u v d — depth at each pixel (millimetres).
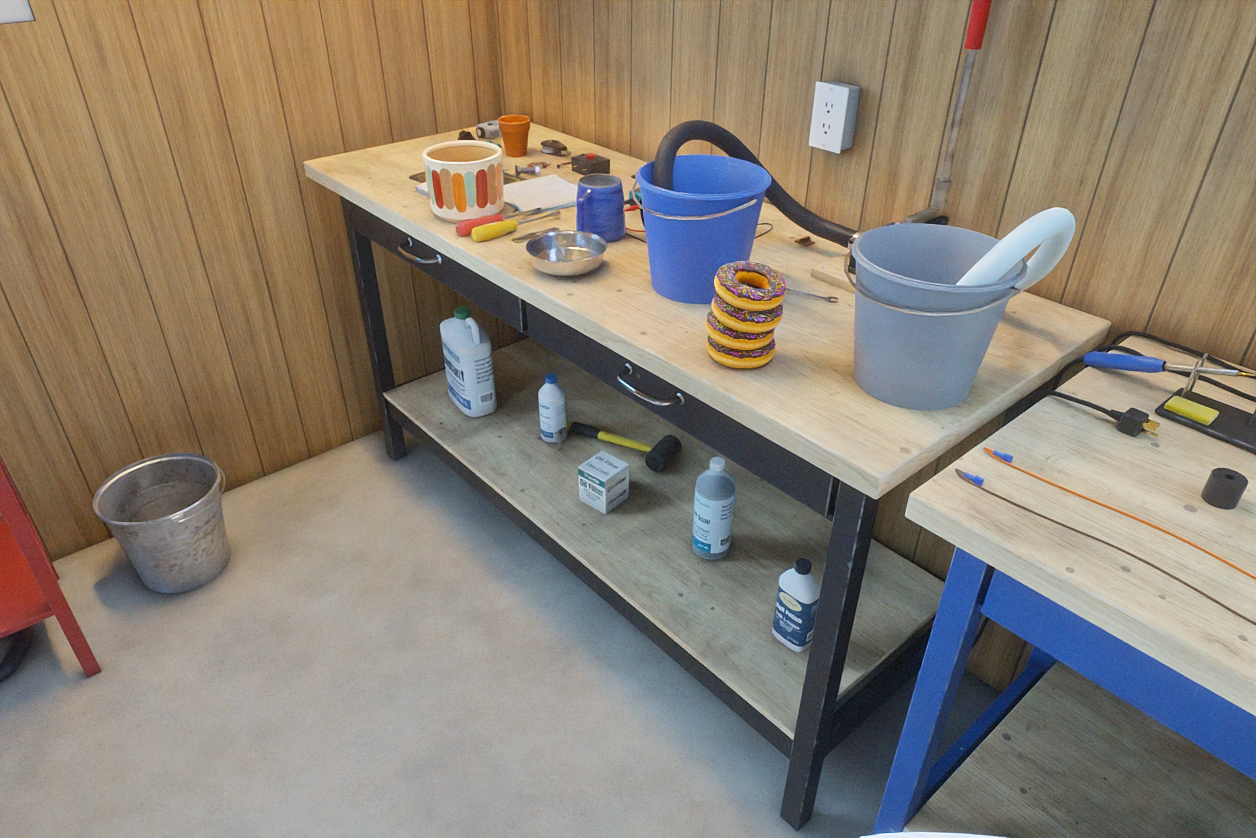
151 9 1856
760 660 1647
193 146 2025
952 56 1457
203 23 1932
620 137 2175
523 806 1657
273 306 2323
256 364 2361
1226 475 1009
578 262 1509
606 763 1737
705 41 1853
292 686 1893
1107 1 1255
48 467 2114
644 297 1480
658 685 1900
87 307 2021
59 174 1872
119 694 1872
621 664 1948
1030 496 1026
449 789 1687
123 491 2131
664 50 1953
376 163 2107
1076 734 1512
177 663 1945
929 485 1043
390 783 1697
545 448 2229
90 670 1904
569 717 1828
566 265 1509
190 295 2166
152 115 1942
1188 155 1248
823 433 1135
